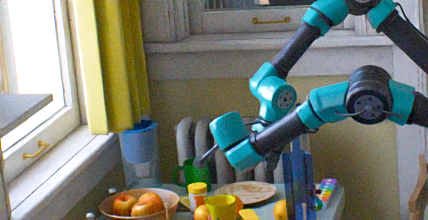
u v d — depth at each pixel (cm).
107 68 307.5
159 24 349.8
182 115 357.0
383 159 346.5
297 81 346.7
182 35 353.3
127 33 313.3
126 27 312.9
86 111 333.2
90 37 304.5
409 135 341.1
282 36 346.5
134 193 308.2
